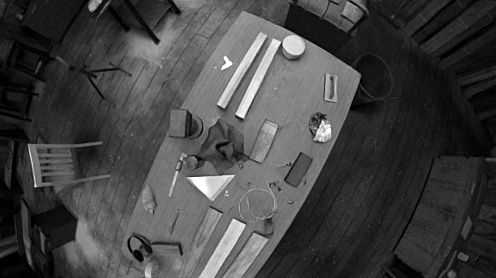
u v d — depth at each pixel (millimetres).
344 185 1727
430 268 954
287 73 930
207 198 879
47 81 1808
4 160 1440
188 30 1815
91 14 1010
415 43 1819
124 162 1743
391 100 1773
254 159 878
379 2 1849
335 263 1676
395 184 1721
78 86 1795
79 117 1772
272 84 927
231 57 935
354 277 1658
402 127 1755
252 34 943
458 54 1364
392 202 1709
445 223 1085
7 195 1513
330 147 910
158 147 1751
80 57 1818
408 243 1443
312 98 923
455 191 1132
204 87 927
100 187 1727
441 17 1213
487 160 954
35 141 1758
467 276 570
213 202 897
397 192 1715
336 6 1208
